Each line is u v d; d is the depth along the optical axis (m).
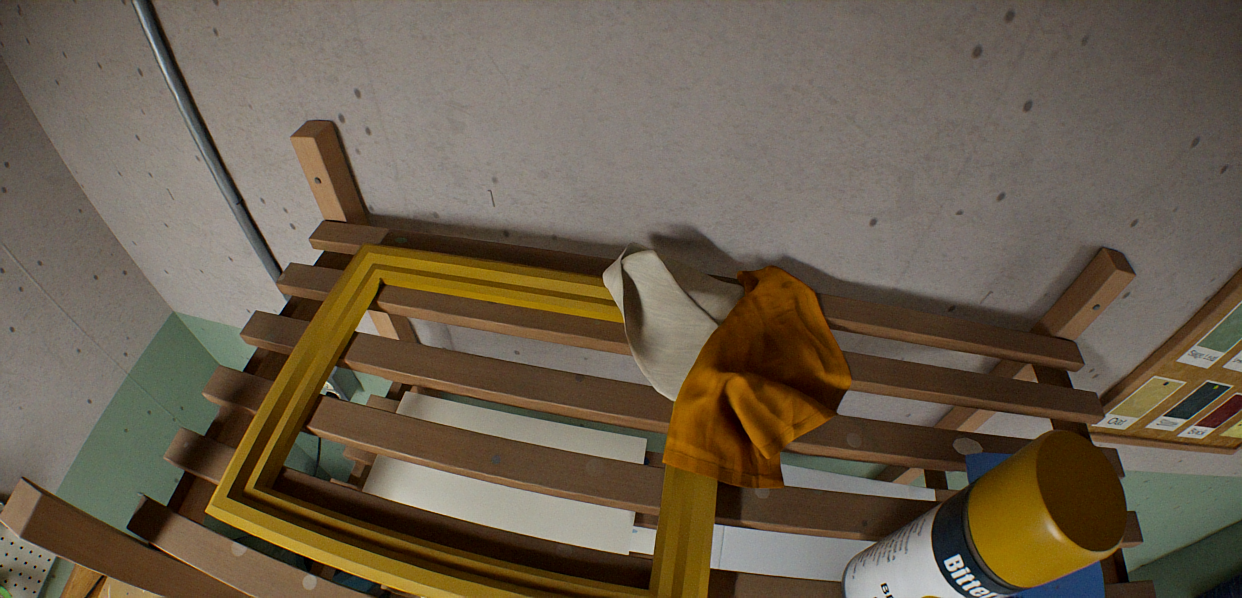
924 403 0.716
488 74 0.444
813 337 0.483
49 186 0.608
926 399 0.454
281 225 0.665
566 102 0.455
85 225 0.704
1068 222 0.423
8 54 0.445
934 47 0.342
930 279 0.530
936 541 0.230
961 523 0.213
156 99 0.506
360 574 0.311
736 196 0.503
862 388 0.458
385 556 0.318
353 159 0.549
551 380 0.443
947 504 0.238
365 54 0.440
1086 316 0.463
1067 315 0.480
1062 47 0.303
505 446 0.401
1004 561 0.183
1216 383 0.518
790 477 0.678
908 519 0.364
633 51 0.406
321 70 0.458
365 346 0.458
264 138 0.540
